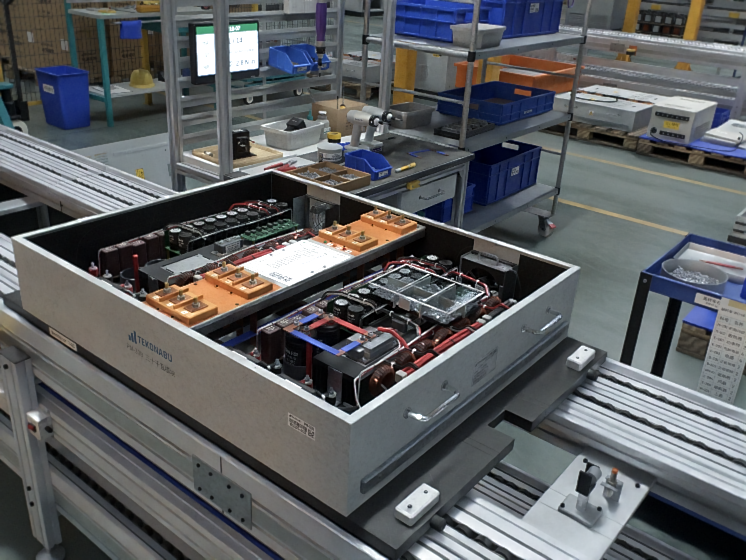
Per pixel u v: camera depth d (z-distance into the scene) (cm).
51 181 267.5
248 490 127.6
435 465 127.3
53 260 152.5
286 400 115.4
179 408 137.7
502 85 429.7
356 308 153.8
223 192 207.0
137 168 406.1
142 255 185.9
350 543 113.2
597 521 133.7
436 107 407.1
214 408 129.8
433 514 116.4
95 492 181.8
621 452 144.9
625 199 514.9
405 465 125.6
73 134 590.6
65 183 263.9
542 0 375.8
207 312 137.7
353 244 171.0
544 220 435.9
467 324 153.0
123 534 168.4
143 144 406.5
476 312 155.7
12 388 173.6
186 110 688.5
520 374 155.5
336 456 111.6
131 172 403.6
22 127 557.9
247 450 127.1
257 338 148.8
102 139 581.8
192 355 129.0
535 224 458.7
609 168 585.7
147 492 154.2
